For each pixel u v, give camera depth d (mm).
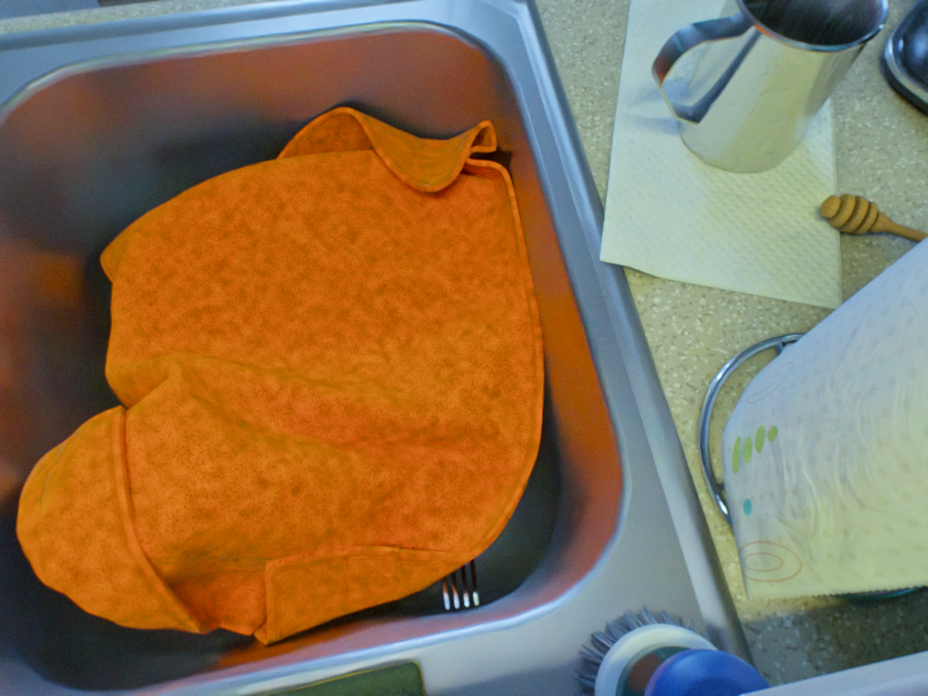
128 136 525
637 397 372
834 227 425
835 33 398
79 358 500
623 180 434
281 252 517
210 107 518
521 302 494
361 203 535
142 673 405
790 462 273
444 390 464
